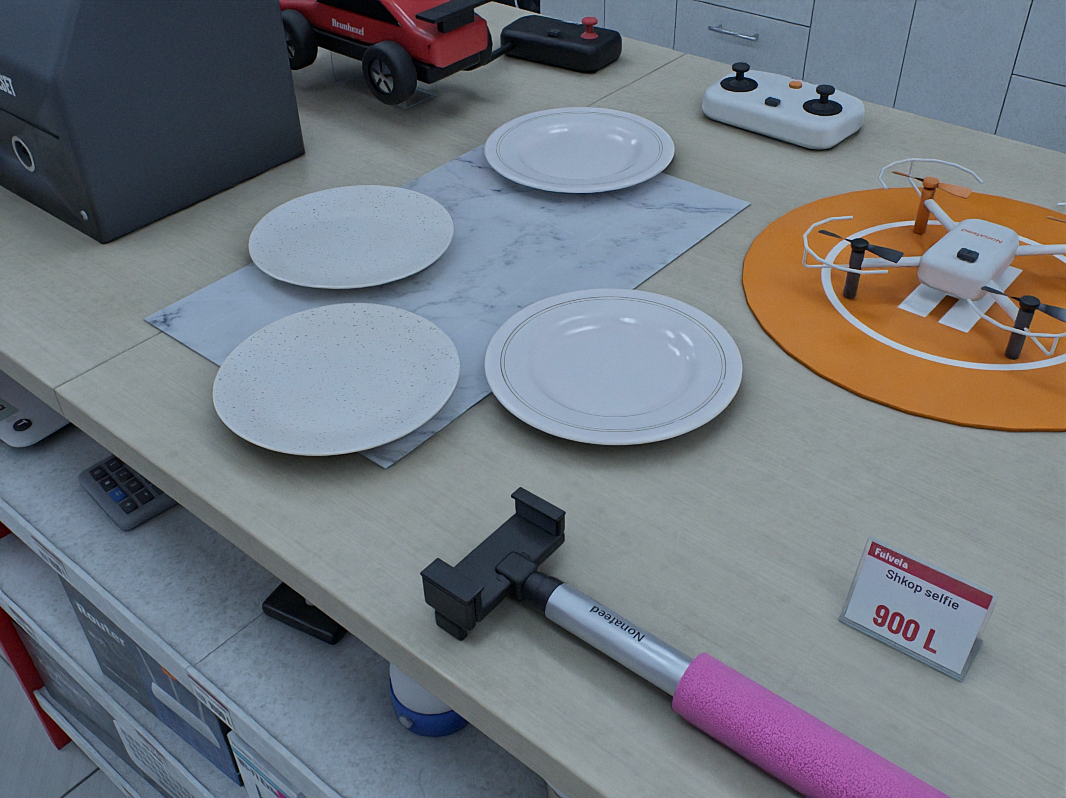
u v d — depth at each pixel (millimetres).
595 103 990
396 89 919
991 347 672
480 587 483
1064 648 492
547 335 678
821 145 895
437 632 507
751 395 644
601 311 695
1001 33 2684
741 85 945
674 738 459
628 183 825
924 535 550
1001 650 492
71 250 797
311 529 562
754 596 520
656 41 3382
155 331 710
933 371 654
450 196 849
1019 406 626
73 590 1085
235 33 813
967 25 2728
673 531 556
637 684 481
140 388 662
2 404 1120
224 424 632
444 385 630
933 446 604
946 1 2733
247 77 837
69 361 686
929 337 682
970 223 724
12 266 780
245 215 834
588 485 584
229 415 611
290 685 855
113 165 778
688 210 823
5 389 1141
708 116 952
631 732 462
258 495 584
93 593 946
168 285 755
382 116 977
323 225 802
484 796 775
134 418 638
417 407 622
